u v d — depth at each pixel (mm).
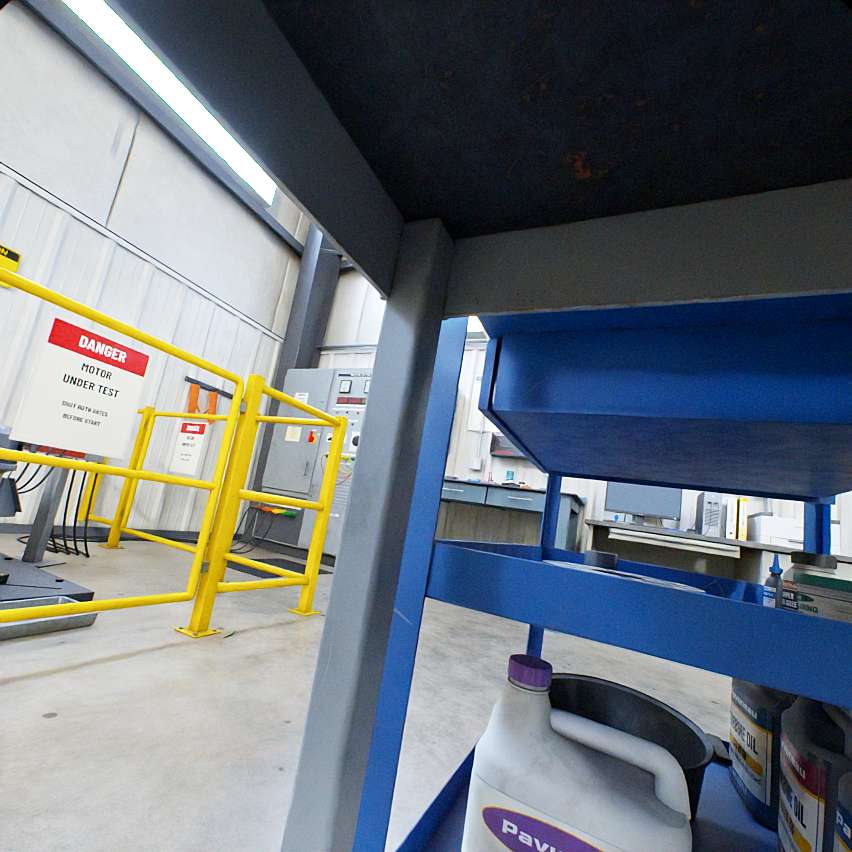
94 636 1412
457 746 1106
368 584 301
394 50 229
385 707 394
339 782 281
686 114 237
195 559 1585
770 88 217
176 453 2881
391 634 407
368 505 314
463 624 2487
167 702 1081
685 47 206
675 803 350
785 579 691
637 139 255
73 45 3078
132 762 842
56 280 2984
